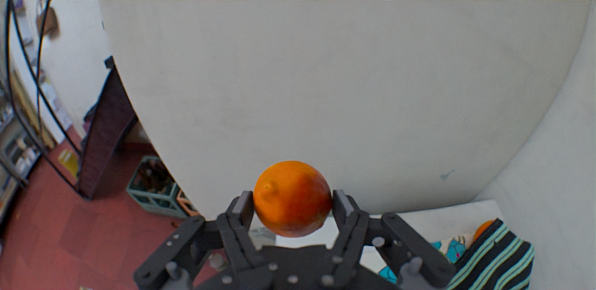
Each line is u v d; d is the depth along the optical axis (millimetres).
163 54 206
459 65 215
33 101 886
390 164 370
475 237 286
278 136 315
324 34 203
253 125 298
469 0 148
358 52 217
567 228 147
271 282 55
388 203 491
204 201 479
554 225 192
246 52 217
